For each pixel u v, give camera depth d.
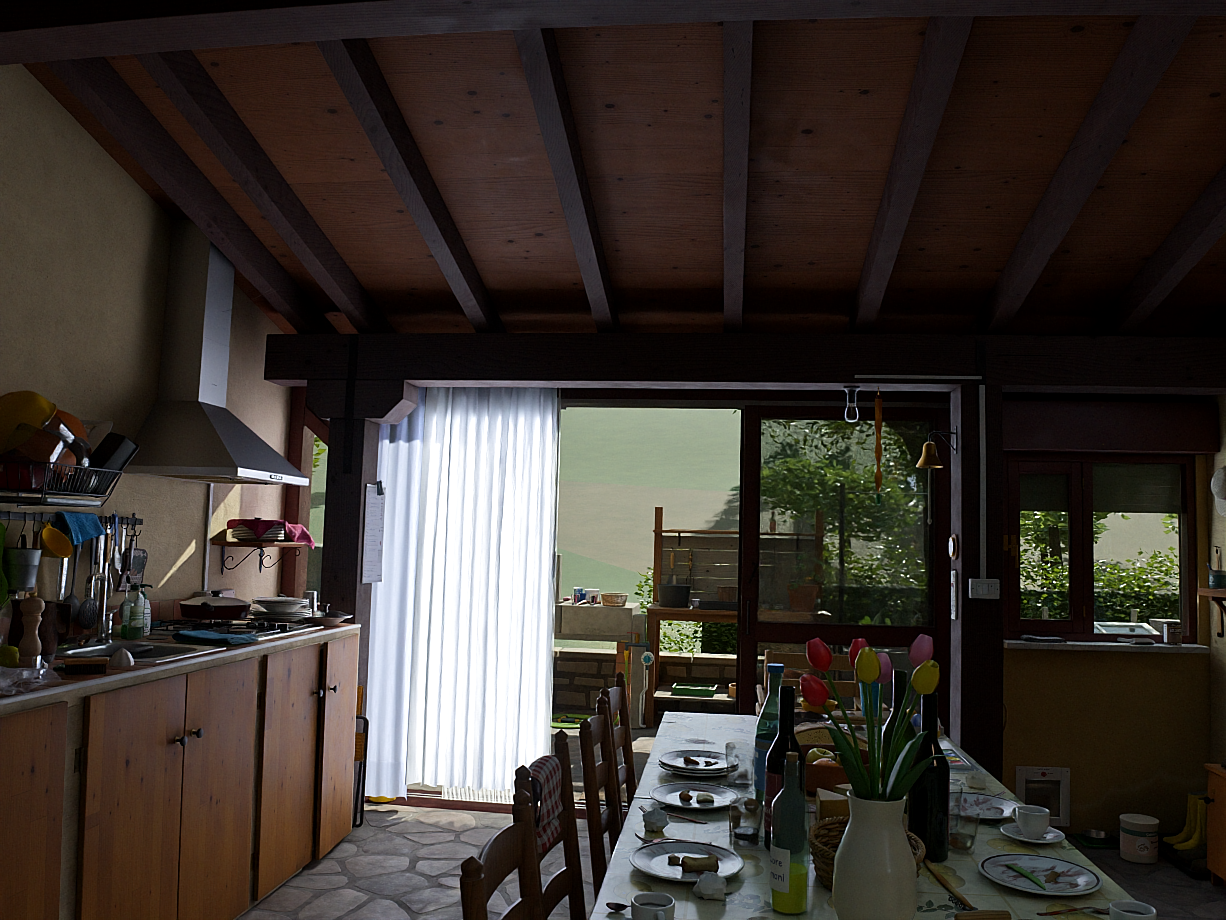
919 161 2.934
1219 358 3.860
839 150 3.119
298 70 2.880
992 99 2.828
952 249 3.657
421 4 2.133
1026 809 1.773
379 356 4.321
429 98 2.983
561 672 7.220
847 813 1.749
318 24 2.224
